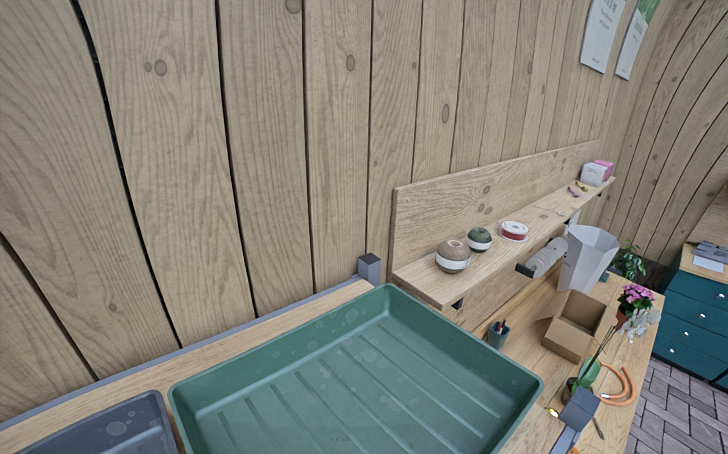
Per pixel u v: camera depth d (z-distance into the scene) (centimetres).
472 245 84.2
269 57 42.4
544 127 110.9
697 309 192.3
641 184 243.7
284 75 45.0
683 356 205.0
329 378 44.2
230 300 53.6
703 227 214.1
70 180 32.0
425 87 64.1
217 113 41.0
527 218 108.3
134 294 42.0
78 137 31.0
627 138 243.3
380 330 53.4
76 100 29.7
